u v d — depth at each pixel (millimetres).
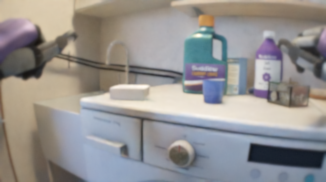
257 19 999
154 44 1326
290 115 411
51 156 1017
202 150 421
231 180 396
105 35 1520
